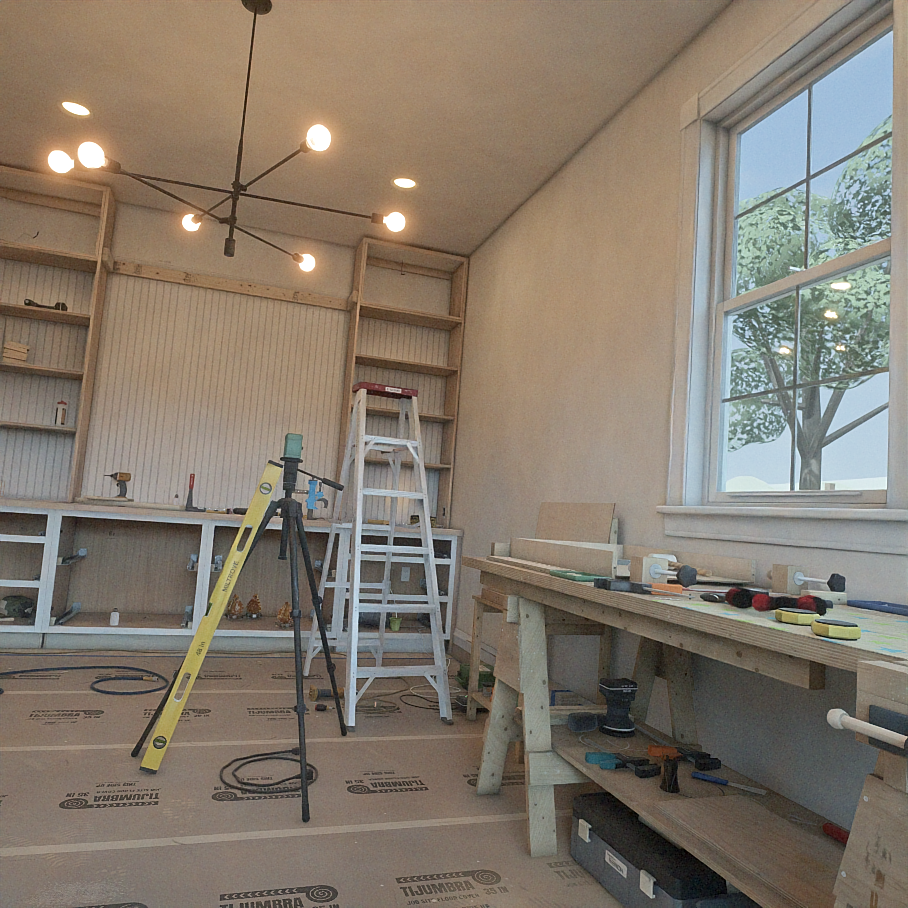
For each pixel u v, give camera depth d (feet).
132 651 14.244
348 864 6.395
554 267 13.212
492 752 8.173
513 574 7.466
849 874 3.475
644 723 8.244
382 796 7.987
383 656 15.708
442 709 11.208
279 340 17.496
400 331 18.540
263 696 11.734
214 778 8.130
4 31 10.481
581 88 10.888
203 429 16.786
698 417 8.941
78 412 15.923
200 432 16.759
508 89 11.056
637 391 10.101
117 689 11.470
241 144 9.300
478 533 15.670
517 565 7.705
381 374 18.303
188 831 6.786
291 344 17.587
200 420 16.775
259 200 15.837
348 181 14.599
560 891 6.194
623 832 6.176
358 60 10.608
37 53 10.972
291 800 7.690
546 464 12.716
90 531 15.838
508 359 14.977
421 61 10.524
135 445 16.274
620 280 10.856
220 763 8.607
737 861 4.800
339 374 17.946
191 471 16.642
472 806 7.895
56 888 5.631
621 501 10.220
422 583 18.300
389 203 15.506
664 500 9.231
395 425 18.346
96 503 14.966
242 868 6.179
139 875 5.929
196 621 14.642
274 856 6.436
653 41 9.704
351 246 18.229
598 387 11.187
